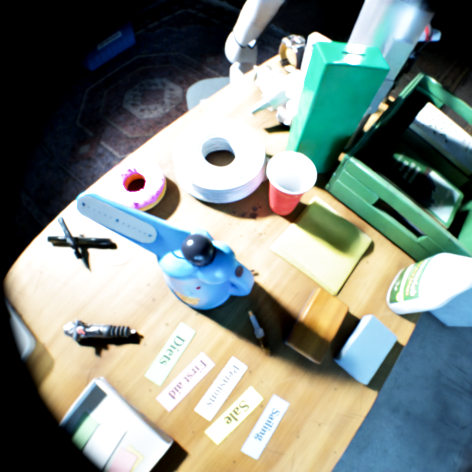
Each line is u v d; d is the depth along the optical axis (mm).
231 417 374
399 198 416
